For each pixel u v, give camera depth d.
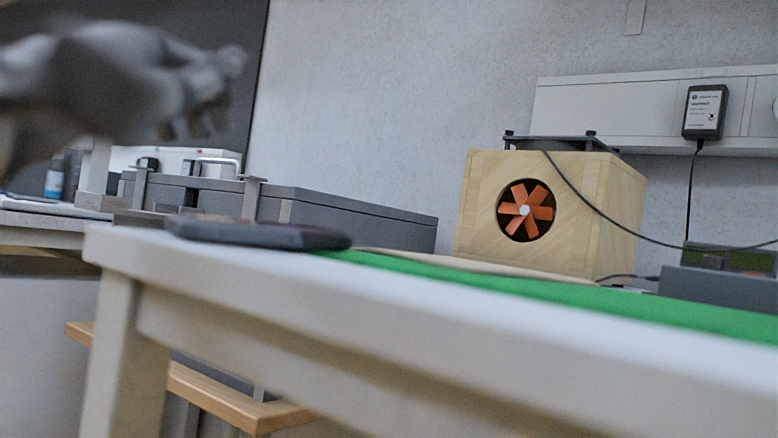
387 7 1.222
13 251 2.236
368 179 1.213
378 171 1.198
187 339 0.337
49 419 1.239
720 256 0.599
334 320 0.240
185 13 1.704
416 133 1.145
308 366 0.274
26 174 2.355
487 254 0.709
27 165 0.225
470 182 0.733
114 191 1.477
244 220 0.398
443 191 1.094
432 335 0.209
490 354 0.194
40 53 0.129
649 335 0.218
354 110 1.255
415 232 0.976
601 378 0.171
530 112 0.997
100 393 0.379
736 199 0.796
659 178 0.859
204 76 0.295
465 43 1.092
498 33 1.050
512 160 0.699
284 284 0.260
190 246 0.322
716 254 0.601
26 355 1.186
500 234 0.701
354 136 1.248
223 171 1.434
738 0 0.816
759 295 0.516
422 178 1.126
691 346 0.202
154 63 0.272
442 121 1.109
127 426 0.378
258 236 0.380
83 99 0.131
